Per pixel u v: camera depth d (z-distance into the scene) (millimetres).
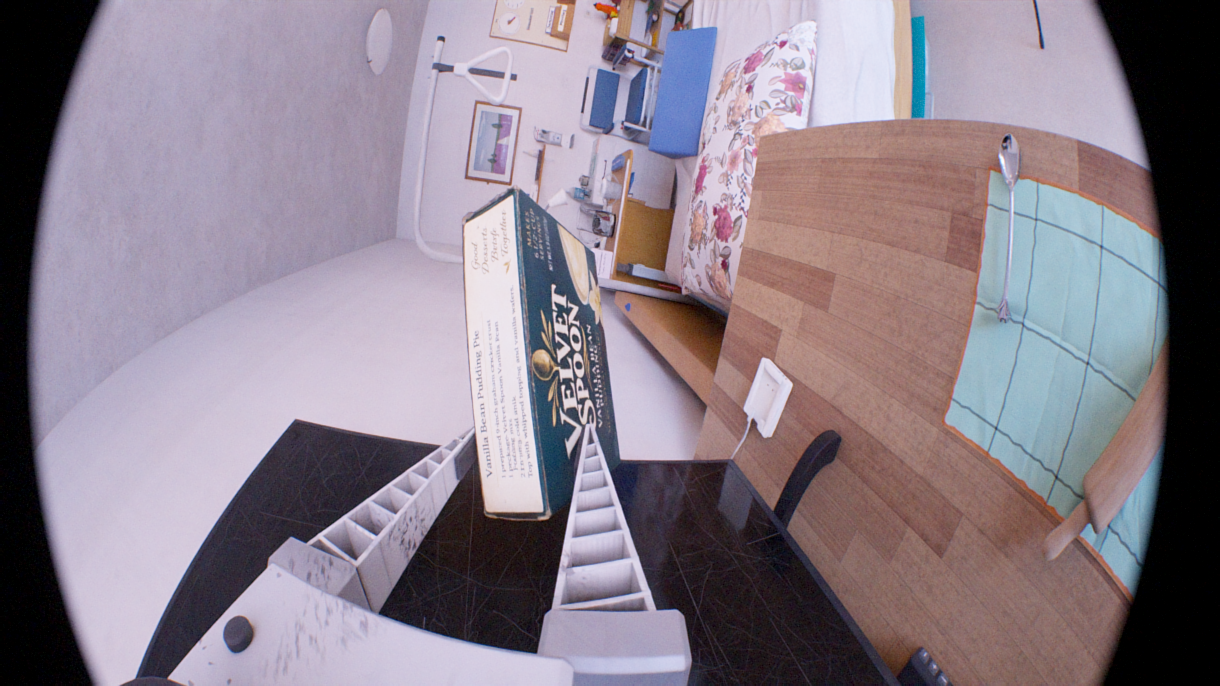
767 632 215
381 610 173
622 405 894
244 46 567
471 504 286
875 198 295
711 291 928
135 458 187
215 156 601
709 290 936
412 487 104
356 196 1904
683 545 295
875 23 530
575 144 2991
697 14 1269
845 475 320
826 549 327
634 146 2739
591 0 2602
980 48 444
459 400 737
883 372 285
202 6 280
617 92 2926
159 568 131
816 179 388
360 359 773
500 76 1187
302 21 854
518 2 2461
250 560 145
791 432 417
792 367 427
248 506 179
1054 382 93
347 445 295
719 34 1122
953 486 187
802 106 650
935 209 218
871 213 302
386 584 70
